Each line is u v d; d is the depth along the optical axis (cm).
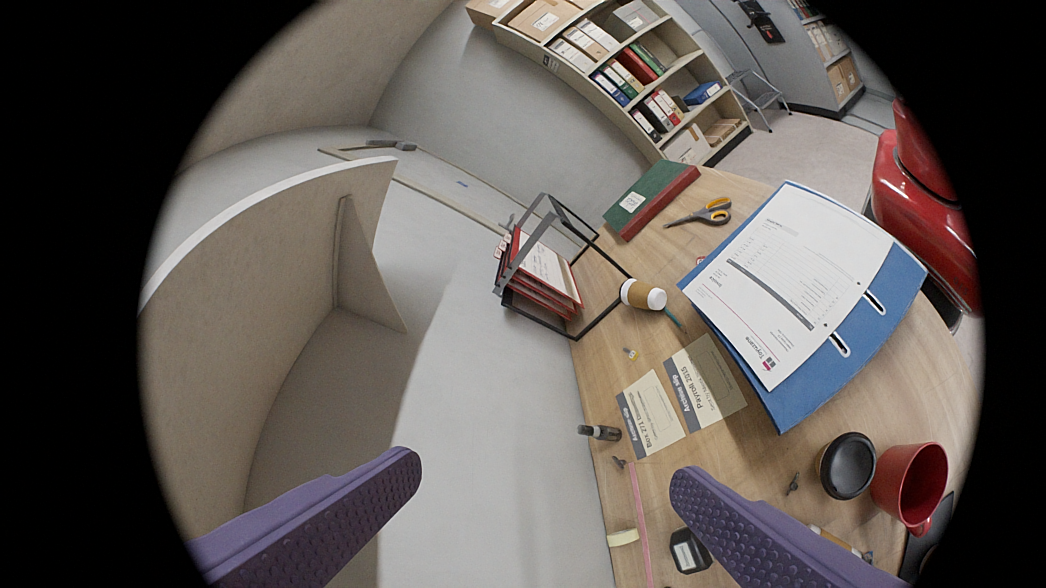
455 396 34.4
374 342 28.6
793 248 17.4
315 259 15.3
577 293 63.7
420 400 29.6
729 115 89.5
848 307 10.7
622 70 69.4
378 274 24.2
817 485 11.8
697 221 41.5
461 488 25.7
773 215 20.1
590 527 33.8
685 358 35.6
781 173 70.0
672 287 43.0
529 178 154.0
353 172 13.6
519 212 139.7
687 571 15.5
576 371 59.7
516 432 38.3
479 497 26.5
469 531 22.2
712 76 60.0
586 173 155.3
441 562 17.0
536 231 41.1
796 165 58.9
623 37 50.3
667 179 49.9
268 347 10.4
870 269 7.6
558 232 177.8
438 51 48.4
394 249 42.2
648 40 52.2
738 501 5.0
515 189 159.7
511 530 25.8
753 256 22.7
